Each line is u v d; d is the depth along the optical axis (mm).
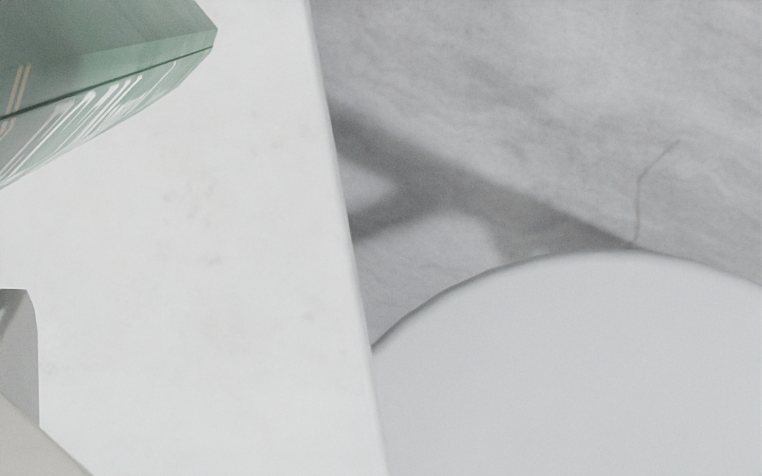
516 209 1323
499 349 857
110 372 566
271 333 560
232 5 583
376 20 1369
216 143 575
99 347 568
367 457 547
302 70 575
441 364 860
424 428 856
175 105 580
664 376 843
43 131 137
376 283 1329
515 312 859
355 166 1349
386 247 1333
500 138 1335
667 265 852
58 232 578
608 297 853
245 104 576
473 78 1347
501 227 1322
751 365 837
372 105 1356
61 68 128
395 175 1342
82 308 571
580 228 1312
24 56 113
